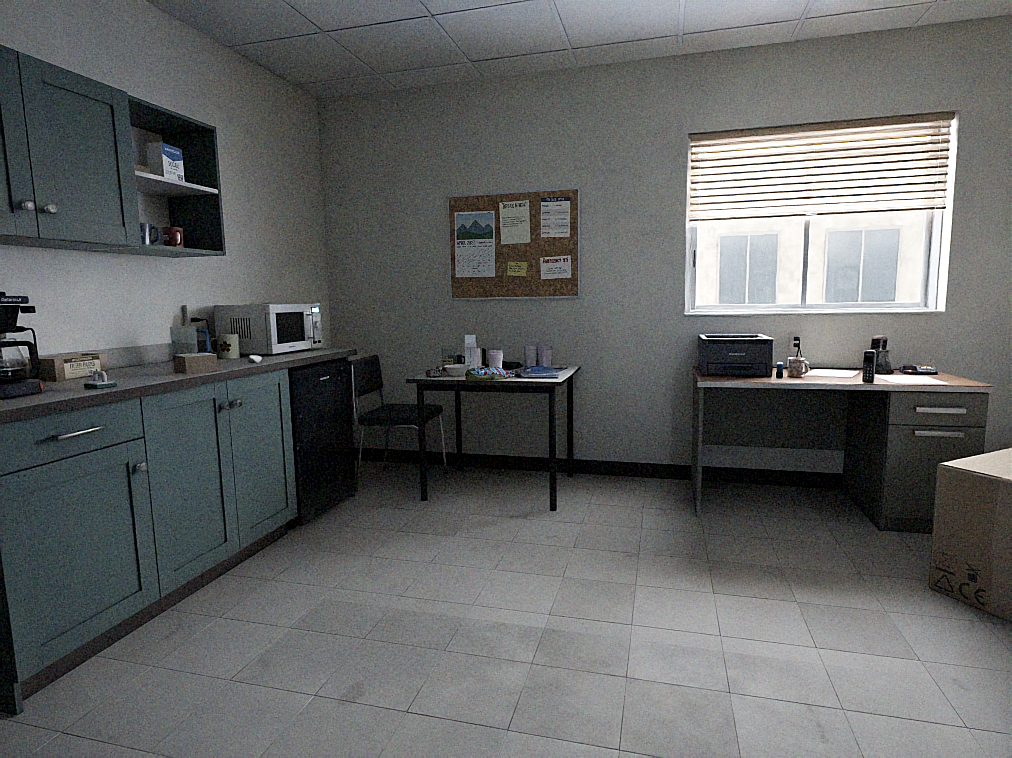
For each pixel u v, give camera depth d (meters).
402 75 3.691
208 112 3.124
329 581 2.492
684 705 1.699
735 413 3.592
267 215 3.599
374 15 2.907
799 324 3.476
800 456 3.569
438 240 3.992
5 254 2.173
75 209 2.098
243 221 3.396
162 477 2.169
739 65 3.383
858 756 1.501
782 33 3.195
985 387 2.683
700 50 3.397
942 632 2.037
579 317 3.810
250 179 3.447
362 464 4.264
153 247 2.435
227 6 2.792
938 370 3.320
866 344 3.397
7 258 2.180
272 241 3.649
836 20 3.054
